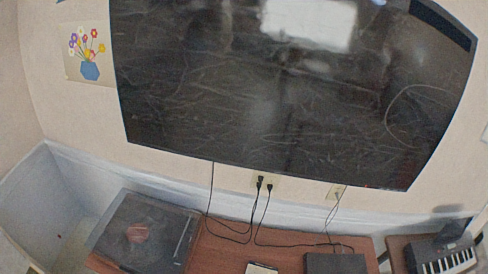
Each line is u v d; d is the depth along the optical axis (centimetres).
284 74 42.9
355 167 52.8
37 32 61.2
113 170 98.1
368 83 40.0
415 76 36.2
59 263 101.3
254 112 49.1
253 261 80.3
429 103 38.4
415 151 46.3
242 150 55.9
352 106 43.7
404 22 30.9
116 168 93.9
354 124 46.0
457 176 65.3
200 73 45.9
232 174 84.9
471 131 52.0
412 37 31.9
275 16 36.7
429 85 36.1
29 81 77.7
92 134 88.0
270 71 43.0
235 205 95.1
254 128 51.5
